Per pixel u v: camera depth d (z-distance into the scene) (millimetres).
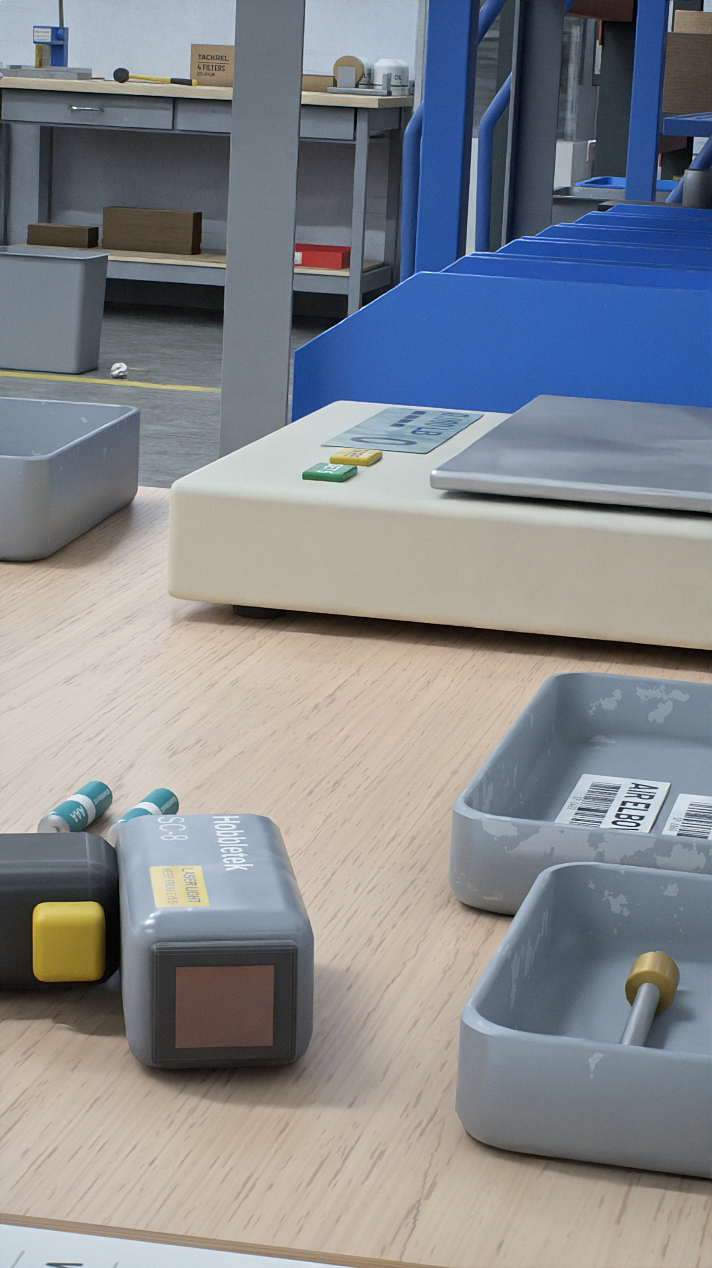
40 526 1260
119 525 1373
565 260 1675
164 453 7298
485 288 1516
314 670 1079
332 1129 626
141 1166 600
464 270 1655
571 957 734
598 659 1124
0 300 8845
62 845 707
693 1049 673
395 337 1533
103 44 11082
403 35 10802
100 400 8273
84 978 681
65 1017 688
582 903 738
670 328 1498
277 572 1143
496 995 647
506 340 1519
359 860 832
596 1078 604
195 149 11082
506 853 777
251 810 880
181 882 669
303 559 1140
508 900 780
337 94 10369
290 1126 626
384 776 928
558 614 1120
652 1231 580
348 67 10417
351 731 987
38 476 1254
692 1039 680
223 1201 584
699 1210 592
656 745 961
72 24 11095
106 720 985
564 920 737
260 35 1467
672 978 694
